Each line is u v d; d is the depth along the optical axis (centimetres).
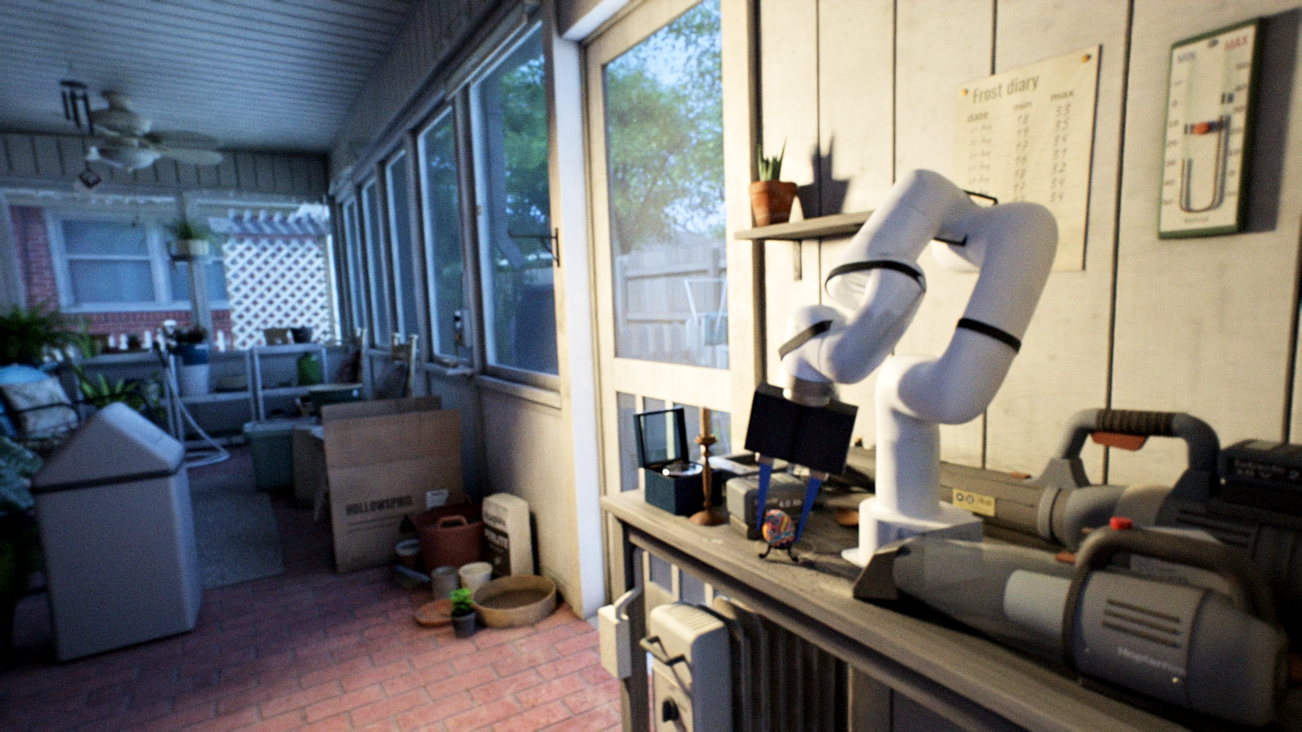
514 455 304.2
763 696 120.1
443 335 412.3
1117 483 94.4
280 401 667.0
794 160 140.5
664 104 197.2
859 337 77.3
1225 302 82.4
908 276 78.2
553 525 272.9
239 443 622.8
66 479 230.5
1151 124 87.0
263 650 237.4
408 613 261.8
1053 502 86.2
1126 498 79.4
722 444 189.5
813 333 80.5
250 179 636.1
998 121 103.2
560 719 191.6
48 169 562.9
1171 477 88.9
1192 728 56.6
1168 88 83.9
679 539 105.5
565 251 234.3
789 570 90.9
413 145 407.6
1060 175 96.4
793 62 138.0
